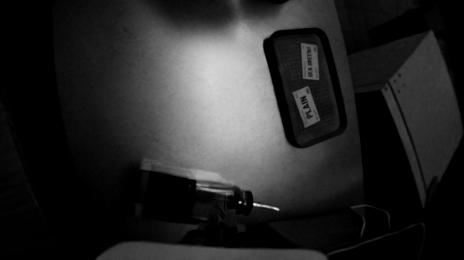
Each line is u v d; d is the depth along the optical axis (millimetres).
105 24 242
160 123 269
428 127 625
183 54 275
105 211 248
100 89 244
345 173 363
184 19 274
